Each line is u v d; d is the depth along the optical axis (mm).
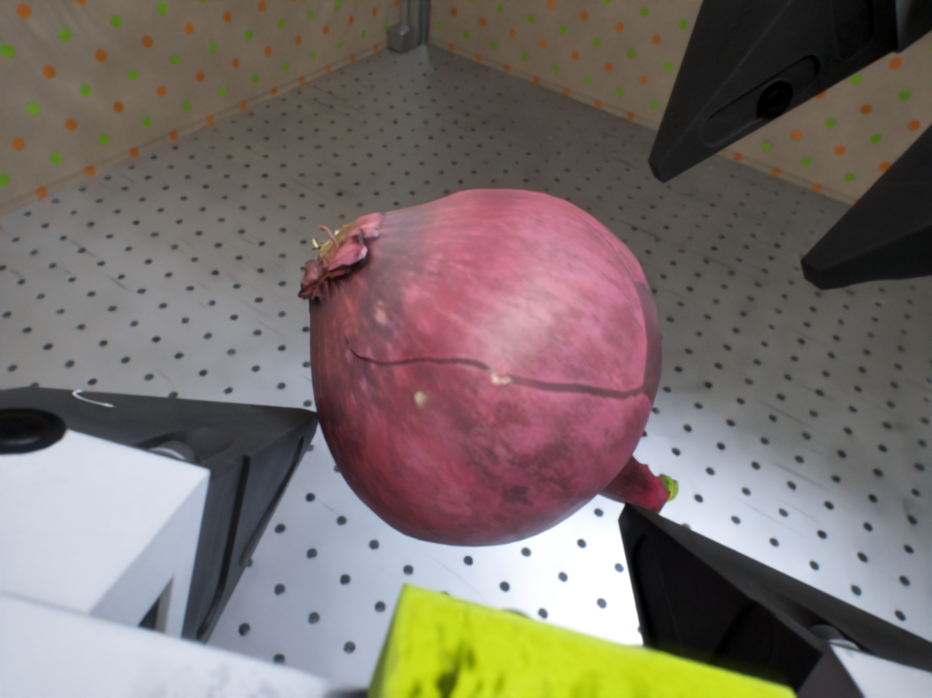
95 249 493
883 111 598
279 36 663
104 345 434
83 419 71
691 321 508
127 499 54
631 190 640
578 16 711
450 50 837
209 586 79
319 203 567
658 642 101
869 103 600
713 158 706
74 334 431
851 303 547
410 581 337
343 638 313
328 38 726
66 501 52
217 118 646
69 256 484
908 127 594
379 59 796
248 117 661
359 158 627
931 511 404
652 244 577
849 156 637
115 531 50
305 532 349
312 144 636
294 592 326
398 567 341
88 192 543
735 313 521
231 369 424
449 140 672
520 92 773
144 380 410
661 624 102
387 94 731
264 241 522
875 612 352
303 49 701
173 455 67
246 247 514
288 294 481
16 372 404
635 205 621
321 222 548
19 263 473
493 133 693
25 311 441
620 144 706
